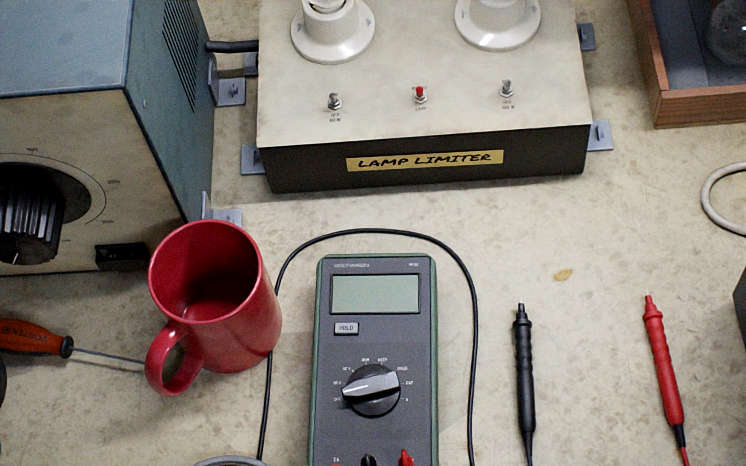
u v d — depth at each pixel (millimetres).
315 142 850
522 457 784
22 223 755
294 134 856
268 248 894
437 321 825
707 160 885
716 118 893
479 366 823
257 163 932
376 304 813
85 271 901
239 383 839
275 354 847
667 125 901
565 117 834
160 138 761
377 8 908
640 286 838
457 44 880
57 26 711
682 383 796
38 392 855
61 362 866
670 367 792
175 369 851
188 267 844
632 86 929
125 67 688
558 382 809
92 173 770
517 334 819
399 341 796
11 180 767
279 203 914
